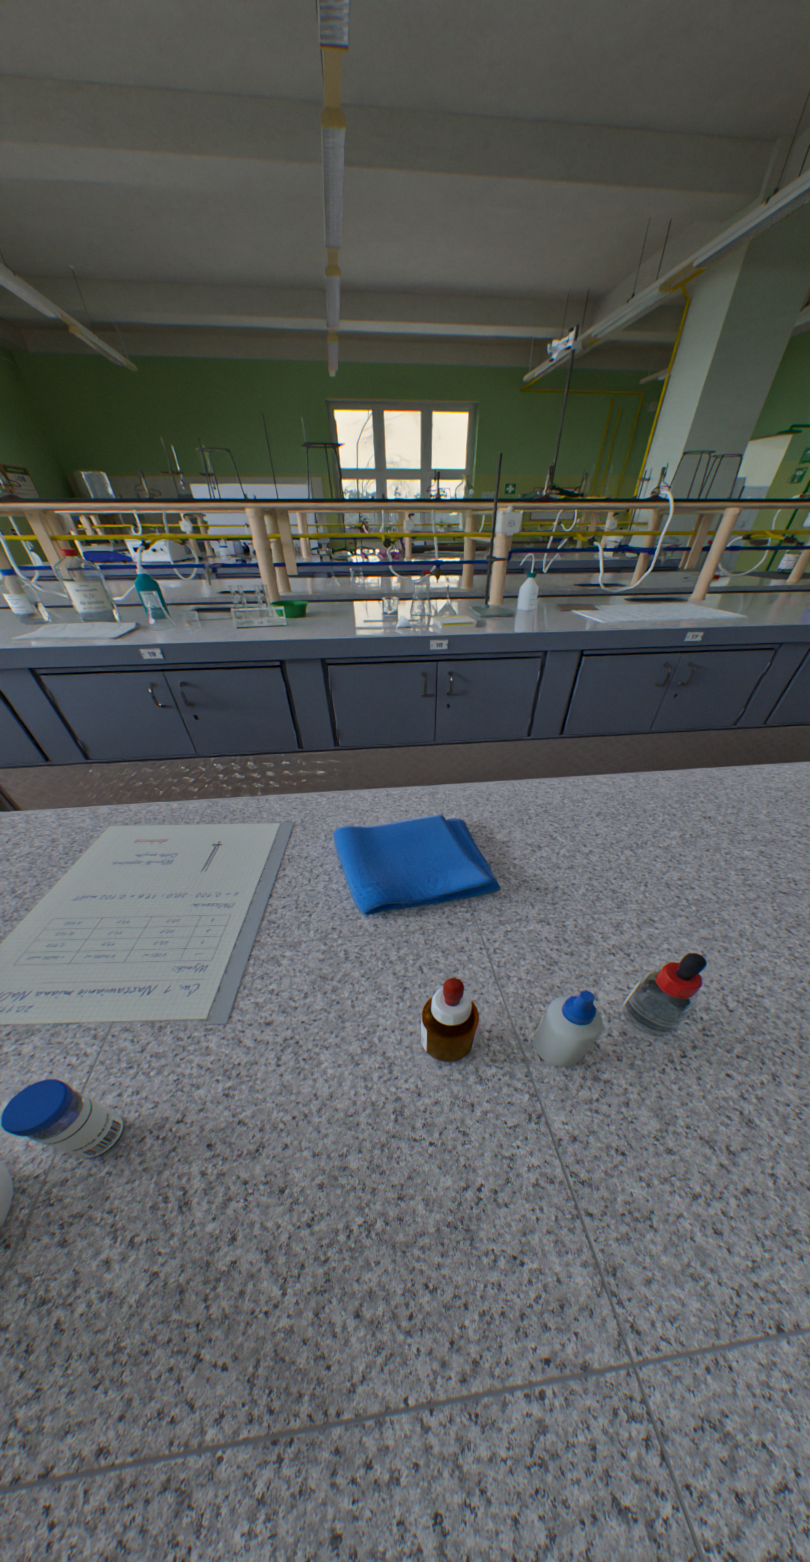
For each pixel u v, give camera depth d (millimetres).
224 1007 383
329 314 4278
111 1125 289
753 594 2353
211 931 453
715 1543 183
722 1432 205
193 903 485
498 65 2634
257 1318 235
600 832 593
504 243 4360
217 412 7112
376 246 4401
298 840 581
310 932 452
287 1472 197
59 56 2574
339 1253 255
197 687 1631
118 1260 253
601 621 1758
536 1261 252
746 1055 348
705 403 4084
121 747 1761
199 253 4509
